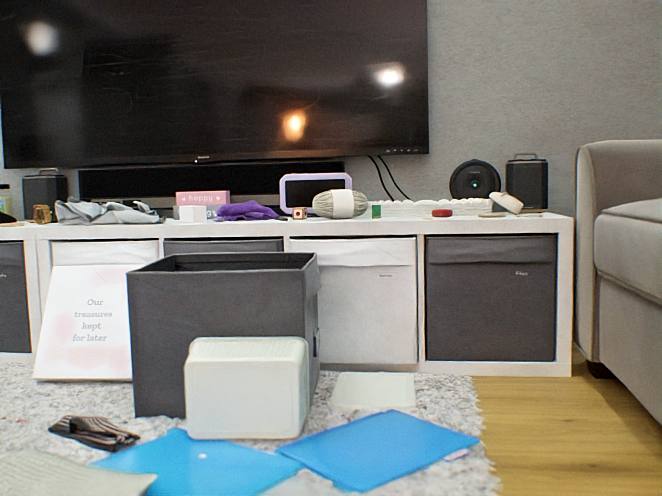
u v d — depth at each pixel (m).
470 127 1.970
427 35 1.961
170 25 2.009
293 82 1.969
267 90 1.984
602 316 1.428
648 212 1.151
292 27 1.952
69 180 2.190
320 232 1.658
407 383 1.513
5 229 1.795
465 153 1.980
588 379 1.574
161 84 2.033
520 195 1.818
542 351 1.609
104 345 1.602
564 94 1.917
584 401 1.417
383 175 2.025
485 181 1.909
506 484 1.037
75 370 1.579
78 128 2.092
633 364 1.206
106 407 1.419
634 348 1.199
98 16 2.043
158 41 2.021
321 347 1.658
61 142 2.106
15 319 1.823
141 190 2.054
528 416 1.338
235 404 1.192
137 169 2.049
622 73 1.886
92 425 1.243
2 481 0.949
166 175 2.036
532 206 1.815
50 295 1.667
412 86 1.916
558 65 1.912
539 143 1.943
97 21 2.045
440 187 2.002
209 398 1.191
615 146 1.508
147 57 2.031
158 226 1.724
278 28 1.959
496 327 1.618
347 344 1.646
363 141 1.955
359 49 1.928
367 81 1.935
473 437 1.185
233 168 2.000
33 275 1.797
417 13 1.892
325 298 1.642
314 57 1.951
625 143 1.520
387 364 1.666
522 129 1.947
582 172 1.538
